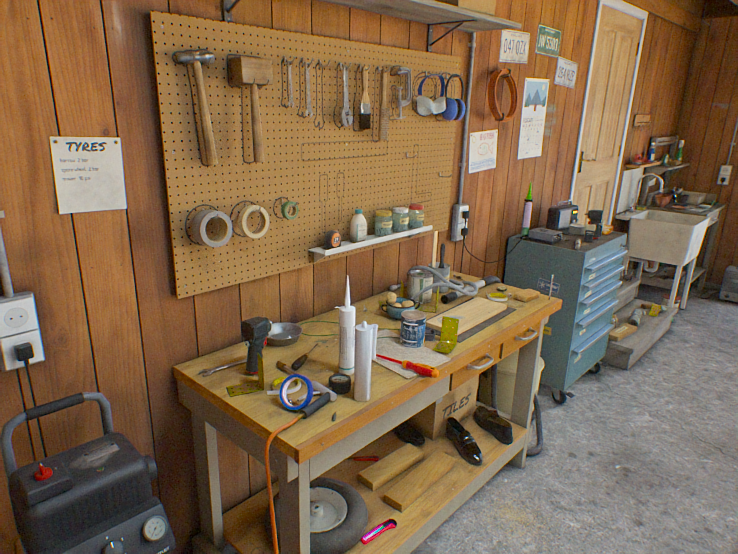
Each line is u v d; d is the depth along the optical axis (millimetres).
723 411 3214
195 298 1704
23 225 1302
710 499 2480
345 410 1475
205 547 1863
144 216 1518
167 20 1415
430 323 2026
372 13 1982
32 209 1308
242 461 2020
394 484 2167
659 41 4375
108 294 1494
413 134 2280
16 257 1307
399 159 2250
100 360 1521
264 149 1735
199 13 1501
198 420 1747
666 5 4240
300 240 1942
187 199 1575
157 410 1696
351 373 1667
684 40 4861
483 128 2727
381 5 1838
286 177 1828
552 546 2186
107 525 1243
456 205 2672
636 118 4356
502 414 2716
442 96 2299
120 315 1534
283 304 1989
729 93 5002
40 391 1421
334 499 1996
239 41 1582
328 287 2148
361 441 1574
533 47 2907
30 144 1274
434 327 2016
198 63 1473
